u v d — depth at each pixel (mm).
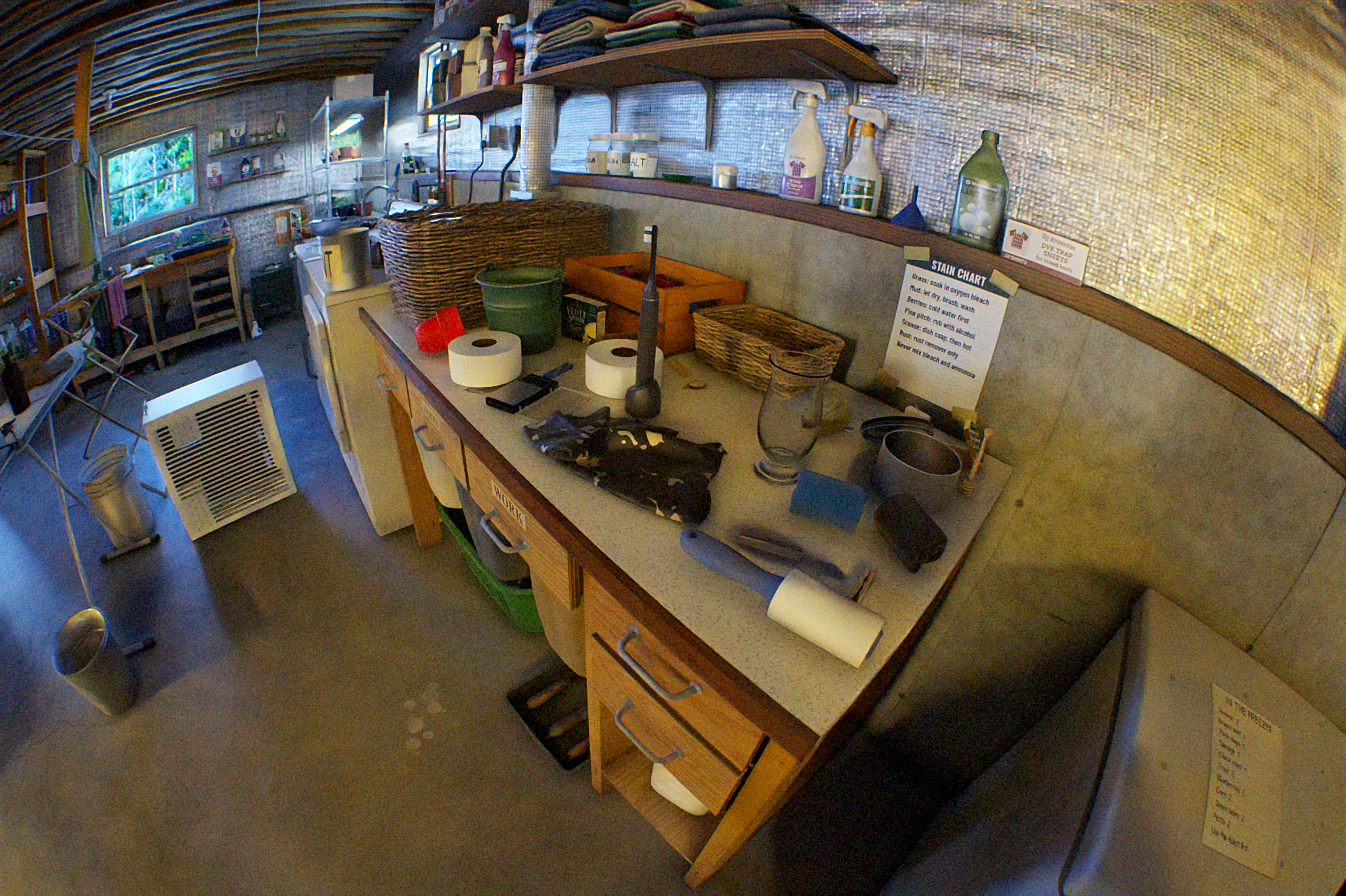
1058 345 646
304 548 1607
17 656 672
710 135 1169
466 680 1271
